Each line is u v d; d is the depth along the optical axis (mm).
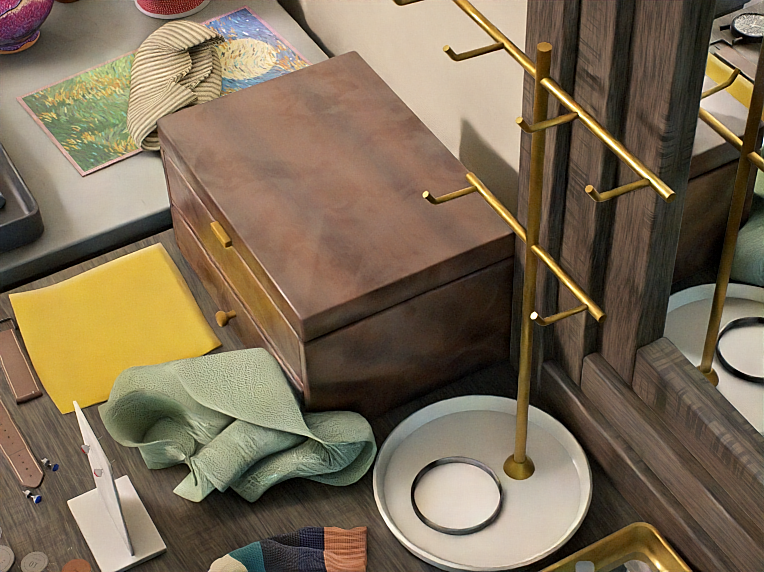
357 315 959
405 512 976
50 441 1038
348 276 961
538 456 1006
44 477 1016
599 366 972
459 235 986
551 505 976
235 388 1011
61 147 1266
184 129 1074
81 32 1389
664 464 931
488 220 996
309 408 997
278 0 1461
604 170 865
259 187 1026
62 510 995
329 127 1072
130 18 1403
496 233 987
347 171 1036
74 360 1090
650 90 801
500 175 1155
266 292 987
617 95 827
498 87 1100
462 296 1003
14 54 1367
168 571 958
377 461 995
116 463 1023
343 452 999
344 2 1309
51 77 1340
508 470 993
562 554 958
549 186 911
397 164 1040
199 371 1028
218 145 1060
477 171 1190
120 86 1324
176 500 998
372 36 1281
